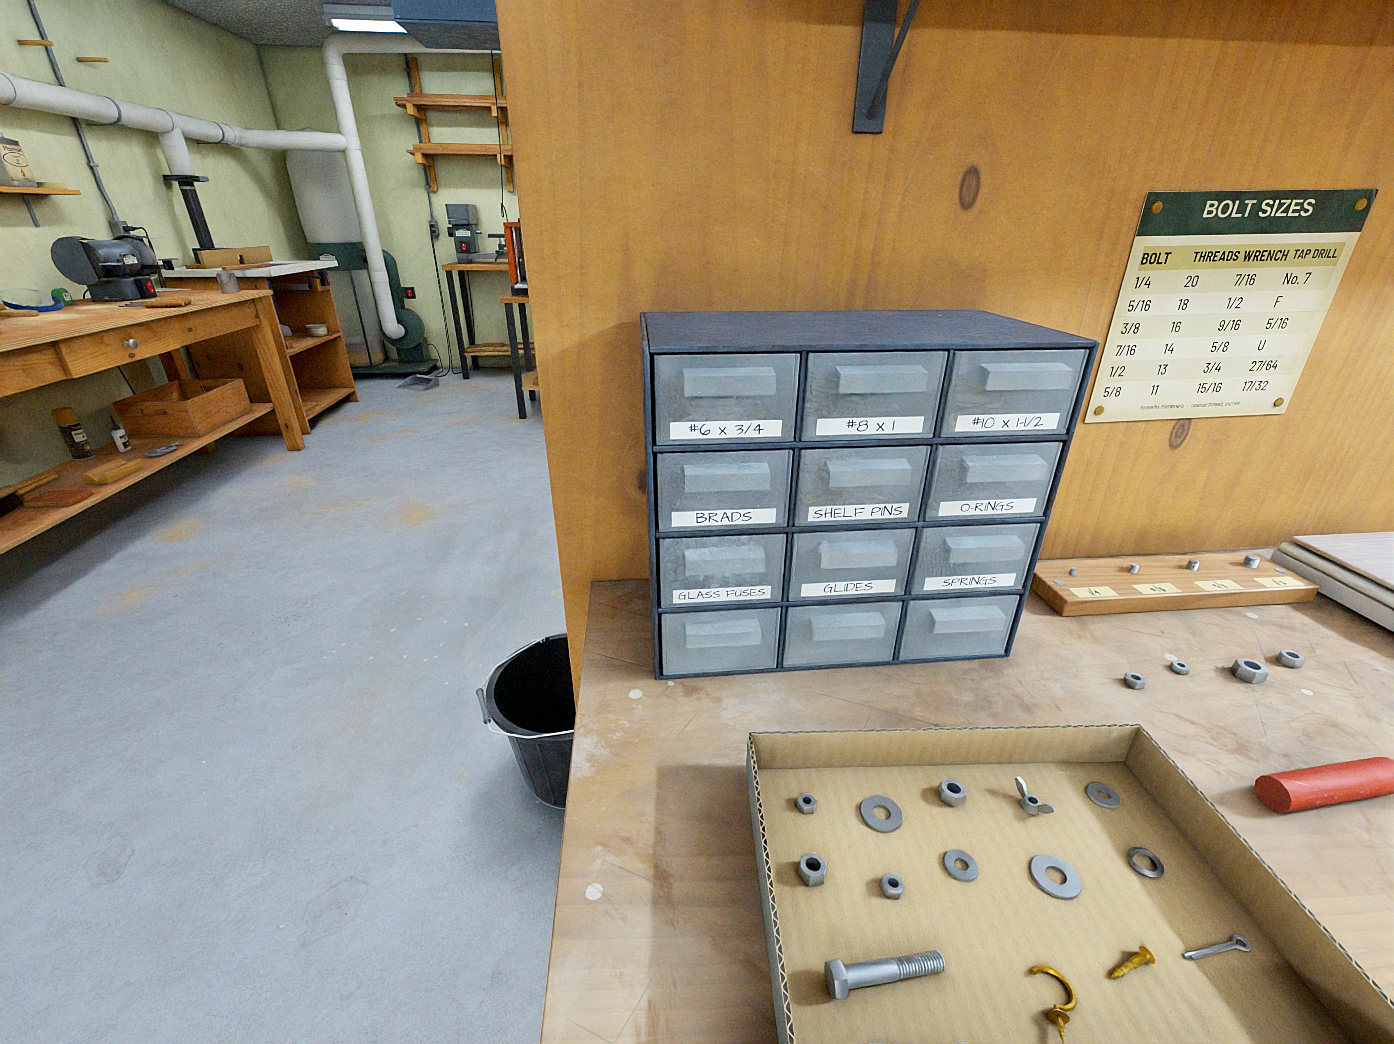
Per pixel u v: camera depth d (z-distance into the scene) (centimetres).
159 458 248.2
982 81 46.9
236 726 152.1
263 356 307.3
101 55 288.2
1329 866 35.3
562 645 141.9
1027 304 54.9
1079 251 53.3
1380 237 55.5
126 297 260.7
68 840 124.1
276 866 119.5
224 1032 95.2
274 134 377.8
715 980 29.8
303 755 144.1
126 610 196.2
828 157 48.1
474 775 139.3
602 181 47.2
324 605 199.6
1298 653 52.8
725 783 40.2
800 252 51.0
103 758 142.9
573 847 36.1
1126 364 58.3
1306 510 68.5
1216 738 44.0
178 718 154.4
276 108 426.3
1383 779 38.6
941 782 39.0
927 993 29.0
